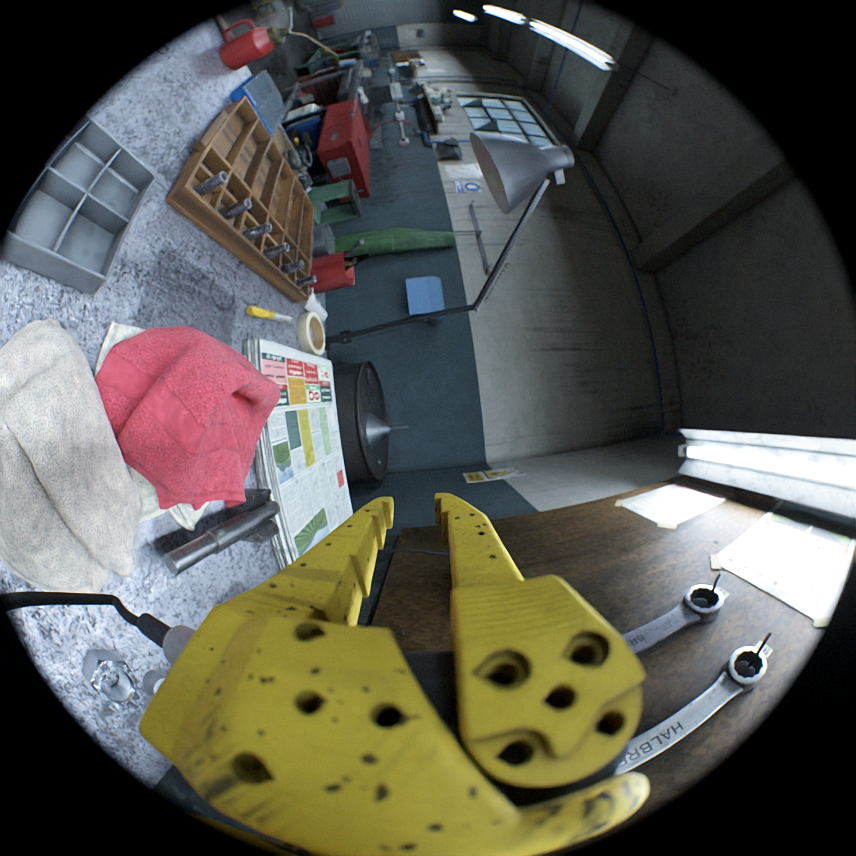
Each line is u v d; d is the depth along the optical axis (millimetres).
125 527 102
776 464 199
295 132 1070
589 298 1520
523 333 1558
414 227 1581
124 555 90
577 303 1528
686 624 139
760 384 684
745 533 210
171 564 135
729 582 153
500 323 1565
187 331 166
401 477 1460
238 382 188
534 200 329
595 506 586
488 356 1574
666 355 1484
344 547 63
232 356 208
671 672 100
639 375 1508
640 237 1451
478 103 1517
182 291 200
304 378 456
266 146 246
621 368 1517
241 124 182
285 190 363
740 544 198
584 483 887
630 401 1518
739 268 620
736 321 791
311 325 571
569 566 369
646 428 1511
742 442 324
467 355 1582
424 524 756
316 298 604
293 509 368
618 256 1489
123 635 72
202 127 120
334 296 1623
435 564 462
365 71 1035
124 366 118
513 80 1382
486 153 298
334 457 566
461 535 65
